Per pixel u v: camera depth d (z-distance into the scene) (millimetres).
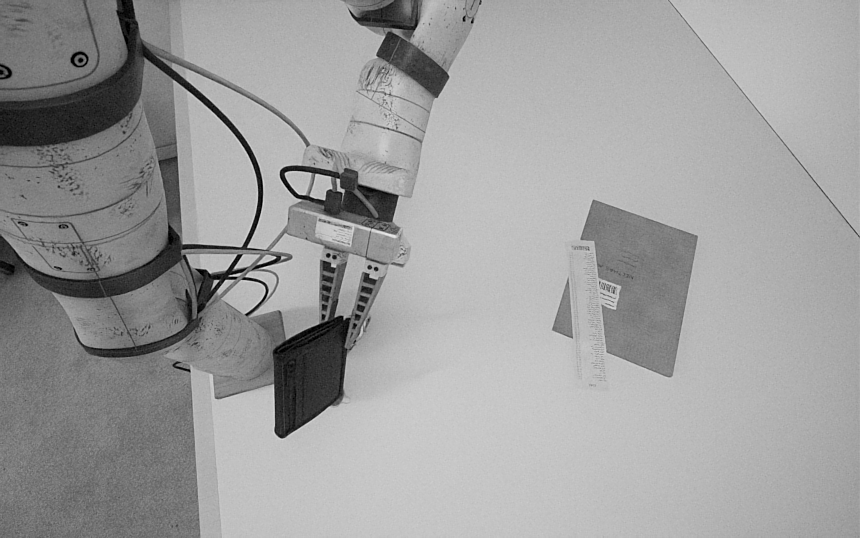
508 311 718
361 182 303
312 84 931
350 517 591
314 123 885
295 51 973
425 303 722
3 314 1498
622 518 593
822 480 615
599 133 879
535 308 720
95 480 1284
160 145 1699
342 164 303
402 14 328
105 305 301
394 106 331
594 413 651
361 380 669
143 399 1382
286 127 880
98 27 158
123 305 309
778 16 820
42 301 1519
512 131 880
